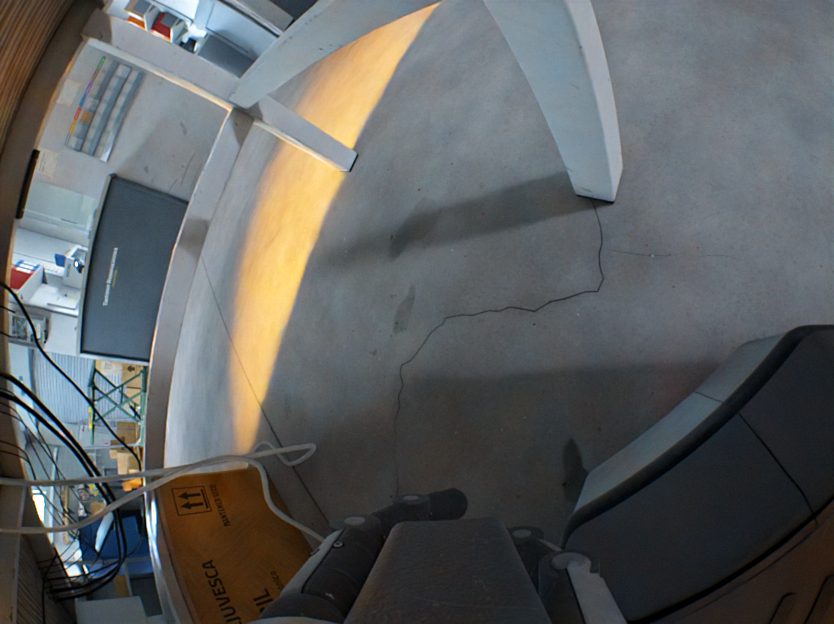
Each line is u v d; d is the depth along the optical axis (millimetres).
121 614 434
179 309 587
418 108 667
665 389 283
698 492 111
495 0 148
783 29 160
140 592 1253
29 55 157
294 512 664
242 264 1205
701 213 283
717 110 267
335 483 587
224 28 2122
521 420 387
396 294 582
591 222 379
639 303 322
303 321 776
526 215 444
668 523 114
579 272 379
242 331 1057
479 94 554
